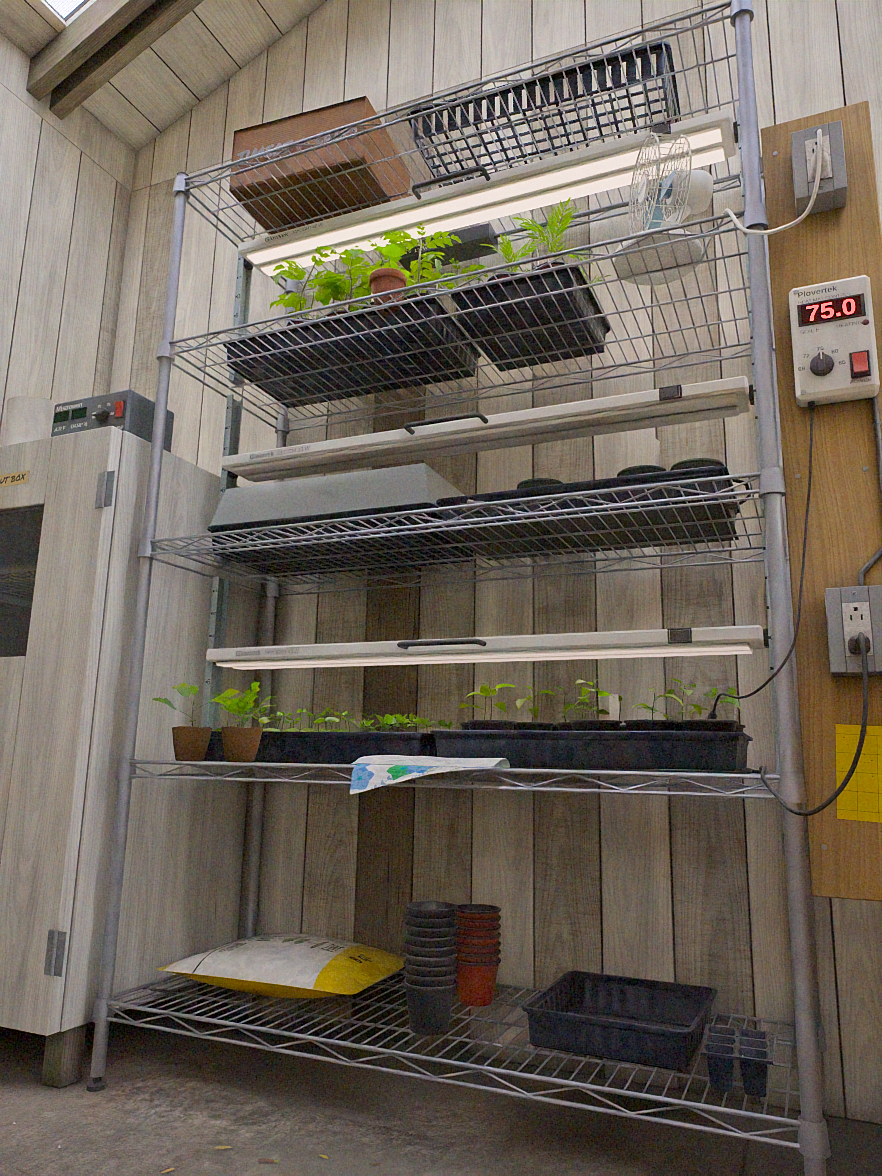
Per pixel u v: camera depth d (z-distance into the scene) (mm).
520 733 1438
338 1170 1216
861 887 1104
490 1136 1338
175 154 2609
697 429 1772
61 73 2302
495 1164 1245
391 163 1950
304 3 2459
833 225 1290
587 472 1853
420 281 1859
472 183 1757
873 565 1174
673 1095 1518
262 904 1968
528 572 1862
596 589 1793
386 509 1649
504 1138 1332
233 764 1506
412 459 1789
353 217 1870
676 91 1678
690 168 1413
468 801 1814
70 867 1534
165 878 1750
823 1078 1424
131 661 1647
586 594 1799
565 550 1690
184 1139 1307
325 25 2455
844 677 1161
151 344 2486
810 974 1086
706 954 1569
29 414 2023
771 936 1531
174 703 1808
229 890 1936
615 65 1597
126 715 1625
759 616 1649
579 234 1978
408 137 2246
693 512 1443
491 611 1880
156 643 1770
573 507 1418
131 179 2664
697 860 1607
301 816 1972
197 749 1605
